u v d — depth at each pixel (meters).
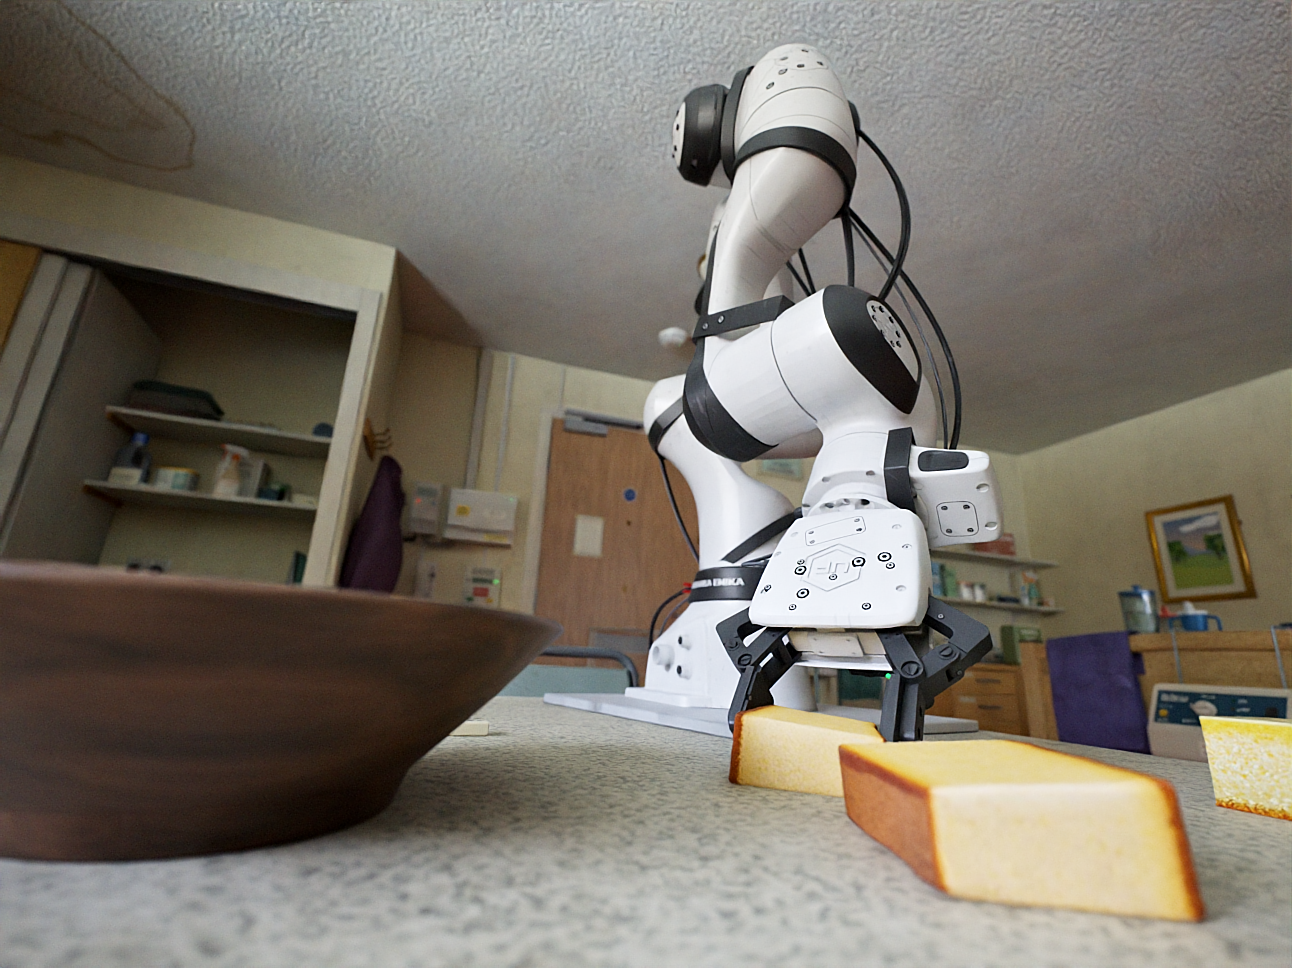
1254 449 3.102
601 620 3.083
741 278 0.564
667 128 1.835
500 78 1.703
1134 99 1.668
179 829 0.146
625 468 3.338
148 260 2.120
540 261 2.489
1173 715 1.372
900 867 0.170
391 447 2.950
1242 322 2.653
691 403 0.505
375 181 2.106
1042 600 3.902
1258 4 1.421
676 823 0.203
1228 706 1.292
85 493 2.288
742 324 0.502
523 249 2.420
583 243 2.367
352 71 1.705
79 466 2.228
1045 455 4.194
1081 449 3.959
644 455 3.396
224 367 2.790
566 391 3.334
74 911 0.117
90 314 2.164
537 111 1.801
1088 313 2.646
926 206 2.088
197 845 0.148
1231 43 1.510
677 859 0.167
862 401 0.443
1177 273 2.360
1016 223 2.145
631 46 1.595
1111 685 1.555
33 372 1.997
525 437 3.190
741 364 0.474
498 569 2.935
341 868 0.147
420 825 0.186
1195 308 2.572
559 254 2.439
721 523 0.647
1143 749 1.460
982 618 3.917
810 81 0.543
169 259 2.144
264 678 0.132
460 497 2.924
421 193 2.150
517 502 3.090
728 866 0.163
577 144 1.910
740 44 1.575
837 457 0.434
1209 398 3.320
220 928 0.114
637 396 3.475
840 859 0.174
